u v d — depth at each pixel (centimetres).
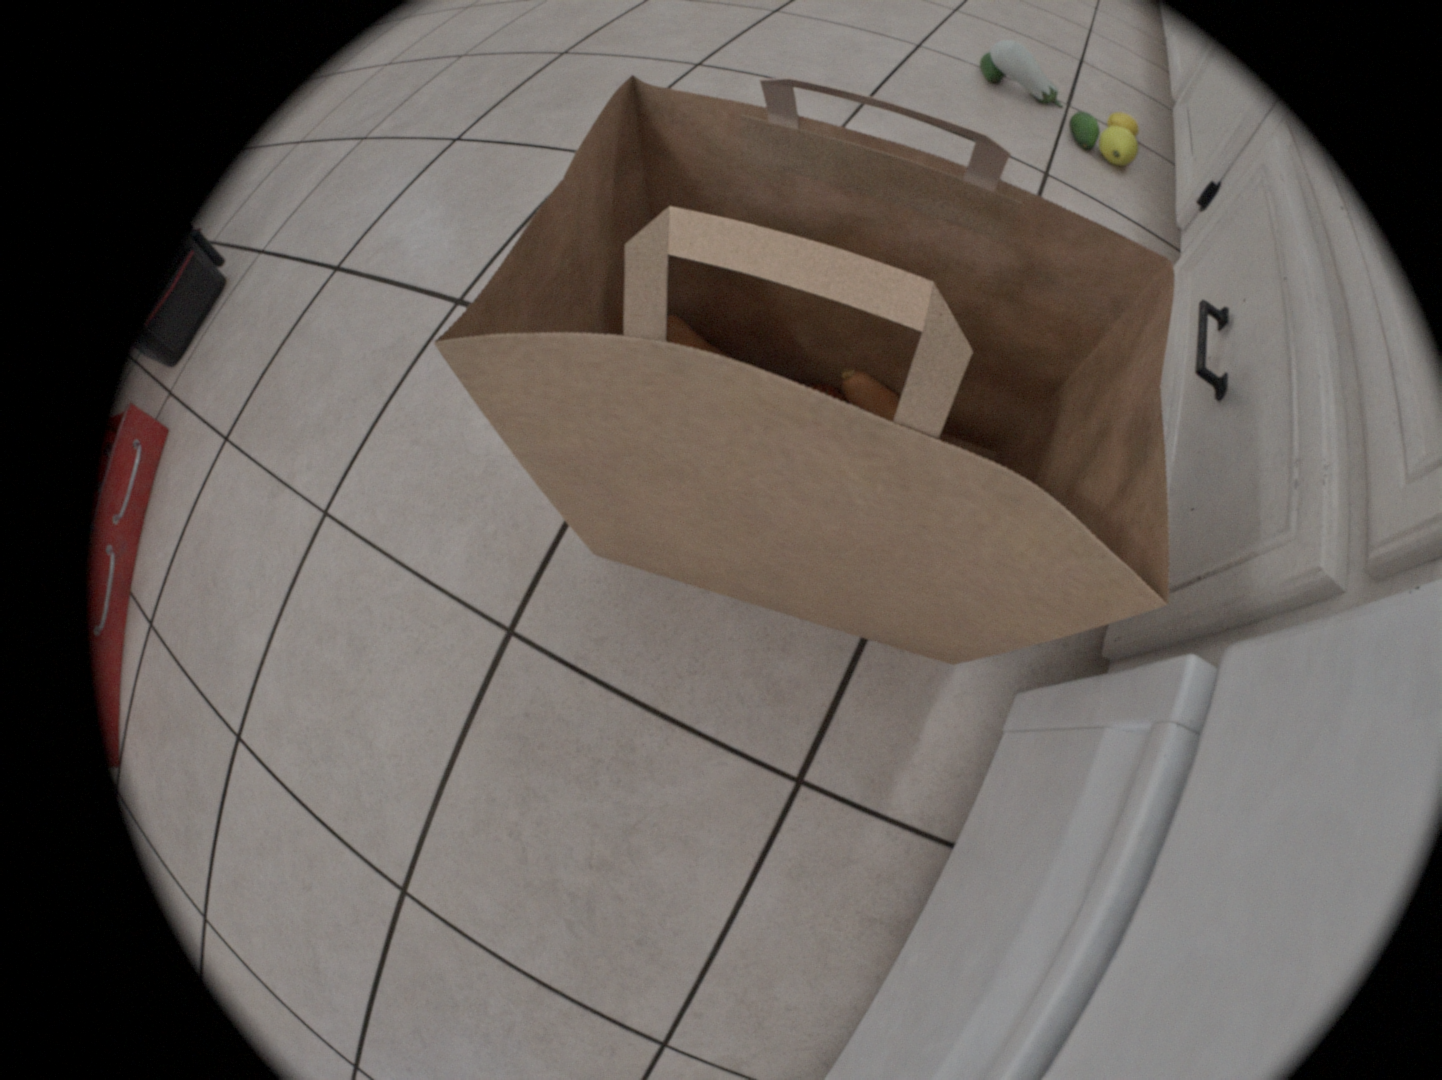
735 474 34.6
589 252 36.1
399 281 68.8
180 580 58.0
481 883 53.5
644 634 59.7
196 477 61.5
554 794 56.0
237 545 59.6
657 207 42.9
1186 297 54.7
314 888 51.3
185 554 58.9
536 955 52.1
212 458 62.2
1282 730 19.1
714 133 32.8
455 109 78.9
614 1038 50.5
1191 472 44.9
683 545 48.8
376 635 58.4
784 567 46.0
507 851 54.4
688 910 54.2
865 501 31.9
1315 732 16.9
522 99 78.8
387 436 63.4
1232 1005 13.8
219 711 54.8
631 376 28.2
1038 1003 26.2
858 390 56.8
